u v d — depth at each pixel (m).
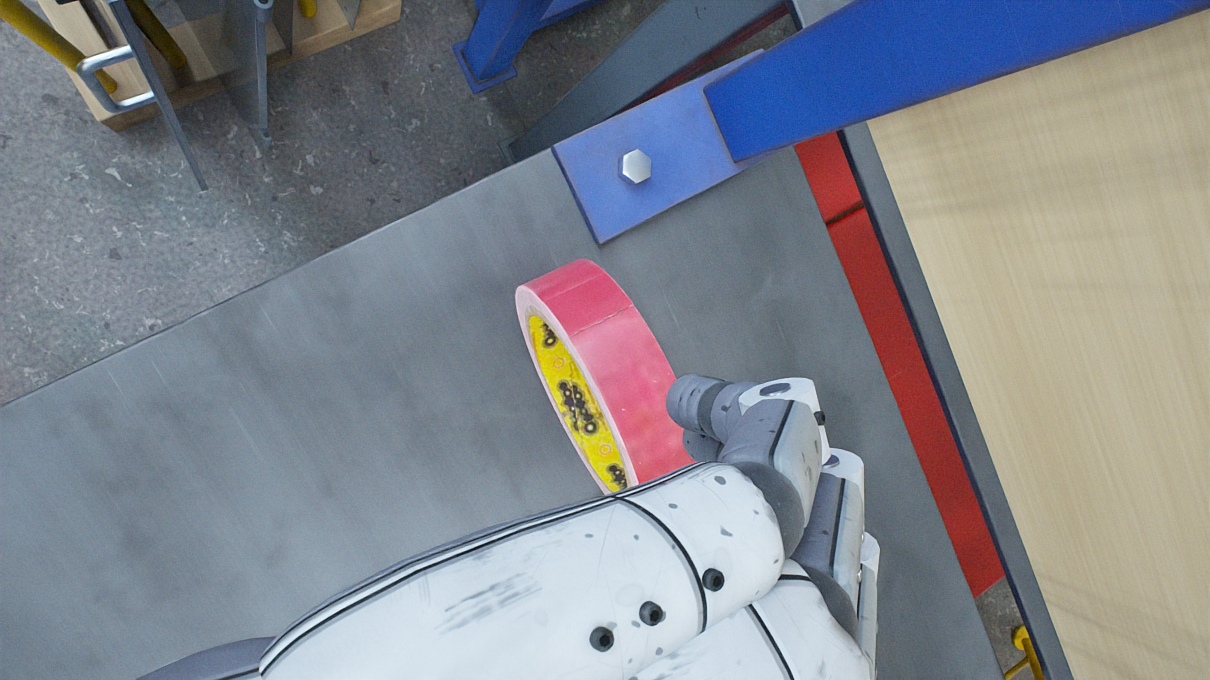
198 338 0.307
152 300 0.995
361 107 1.060
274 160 1.030
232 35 0.670
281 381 0.319
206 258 1.012
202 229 1.008
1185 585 0.259
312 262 0.319
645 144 0.356
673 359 0.376
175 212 0.996
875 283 1.228
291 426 0.321
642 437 0.259
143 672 0.310
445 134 1.100
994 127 0.235
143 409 0.303
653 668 0.088
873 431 0.419
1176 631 0.273
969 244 0.269
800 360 0.400
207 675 0.076
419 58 1.080
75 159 0.955
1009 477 0.314
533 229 0.348
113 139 0.967
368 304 0.328
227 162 1.011
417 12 1.074
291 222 1.043
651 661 0.088
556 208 0.351
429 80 1.087
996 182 0.245
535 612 0.081
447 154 1.104
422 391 0.338
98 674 0.305
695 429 0.158
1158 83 0.187
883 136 0.281
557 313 0.266
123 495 0.303
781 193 0.389
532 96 1.137
